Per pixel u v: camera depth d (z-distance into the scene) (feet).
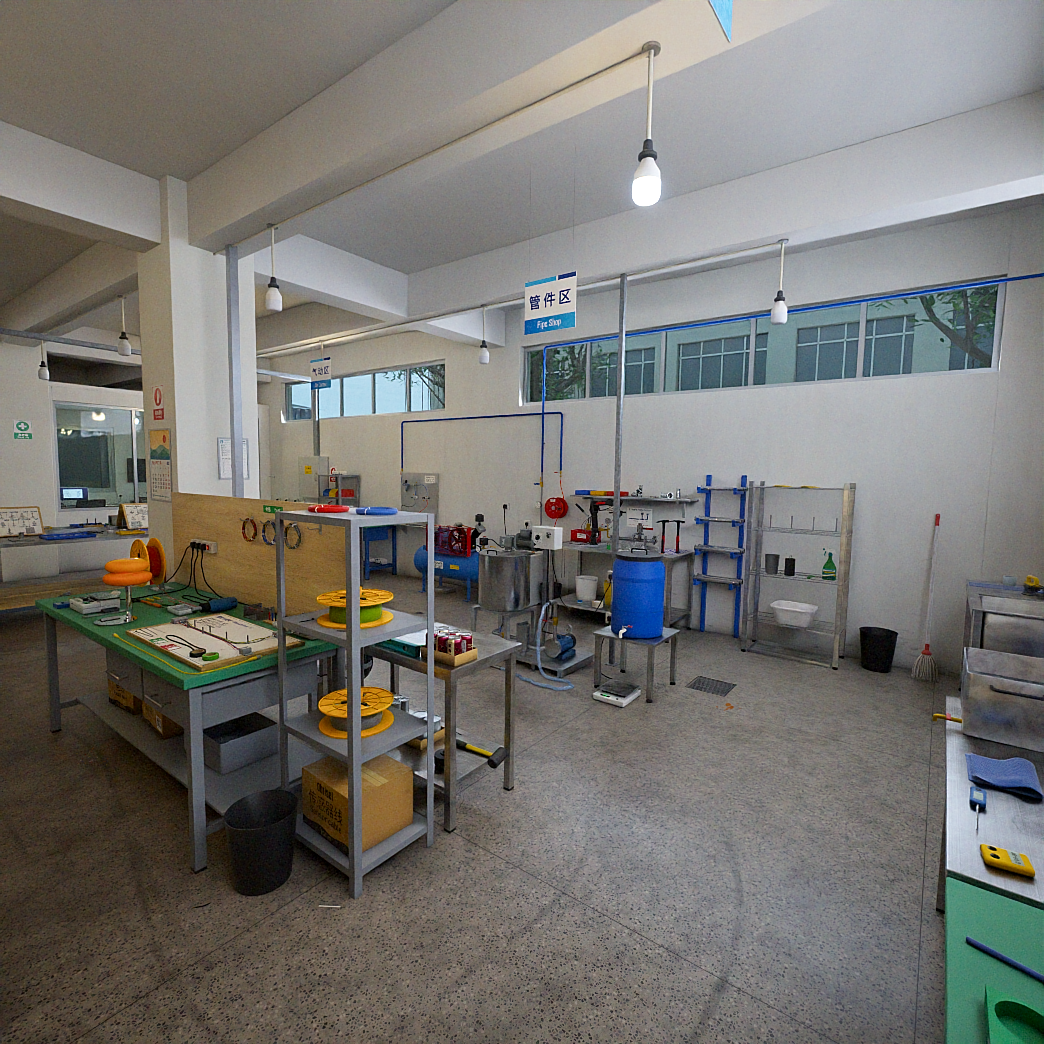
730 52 8.728
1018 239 13.597
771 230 12.056
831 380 16.391
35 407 25.119
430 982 5.742
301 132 10.201
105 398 27.743
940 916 6.722
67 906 6.648
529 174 12.407
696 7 6.204
